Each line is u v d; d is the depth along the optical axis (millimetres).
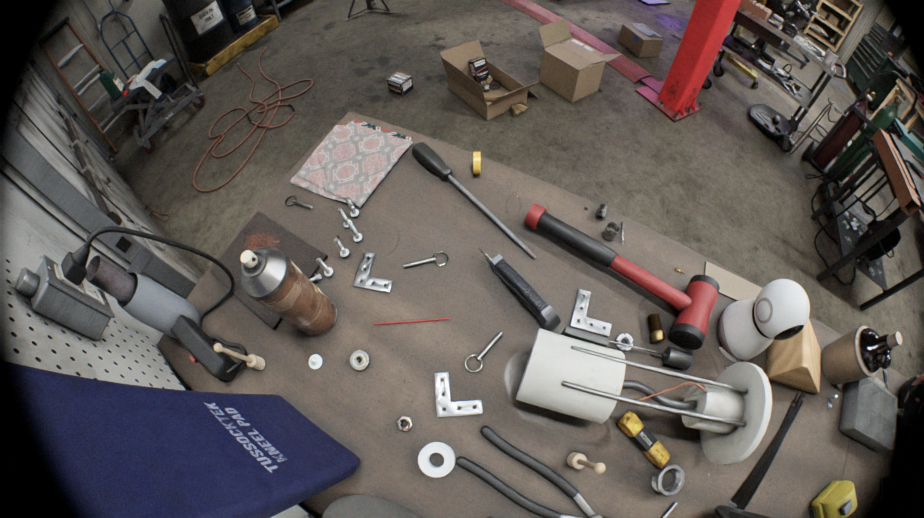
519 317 482
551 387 352
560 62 2003
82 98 1774
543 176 1830
